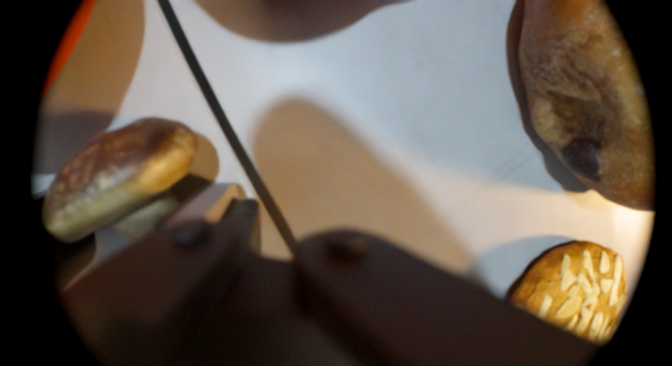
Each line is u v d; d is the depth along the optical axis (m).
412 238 0.087
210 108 0.078
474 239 0.090
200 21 0.073
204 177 0.077
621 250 0.102
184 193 0.077
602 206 0.097
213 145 0.077
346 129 0.081
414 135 0.084
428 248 0.088
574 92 0.067
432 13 0.081
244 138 0.078
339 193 0.083
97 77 0.070
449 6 0.081
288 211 0.081
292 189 0.081
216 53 0.074
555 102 0.075
